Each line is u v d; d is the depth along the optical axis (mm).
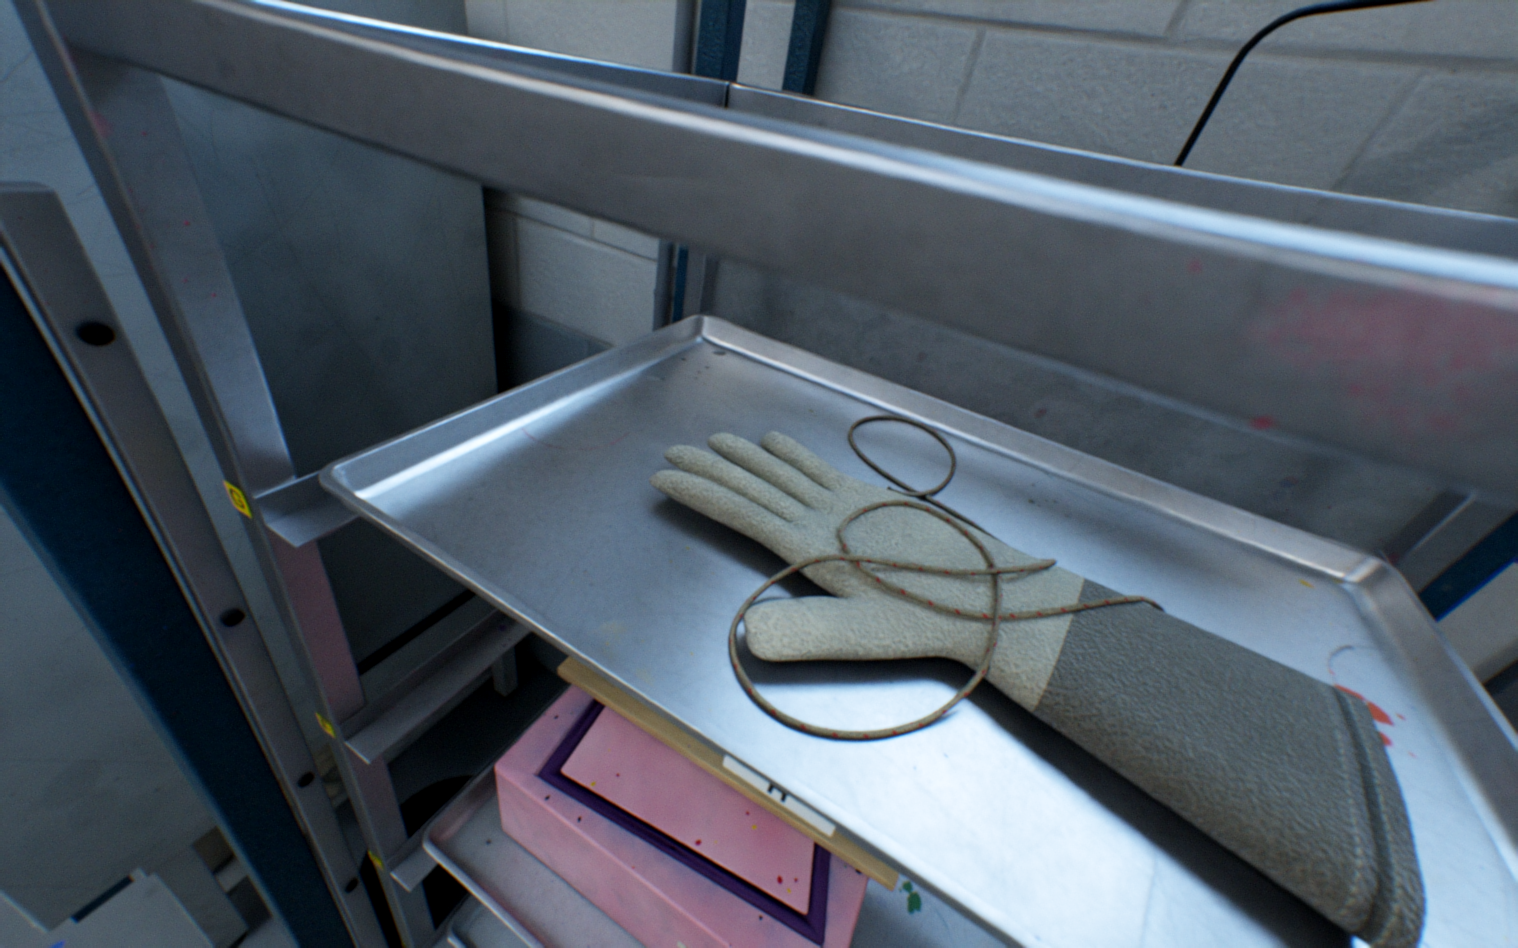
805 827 510
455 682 486
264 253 816
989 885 226
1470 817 289
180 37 173
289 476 326
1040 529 434
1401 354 74
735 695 278
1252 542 456
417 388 1104
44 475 288
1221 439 548
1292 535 445
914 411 551
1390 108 580
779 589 341
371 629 1228
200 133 719
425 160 145
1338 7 483
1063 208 85
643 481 407
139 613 343
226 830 457
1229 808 241
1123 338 88
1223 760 252
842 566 331
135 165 233
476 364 1203
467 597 1241
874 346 679
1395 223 368
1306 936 232
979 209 90
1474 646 715
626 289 1122
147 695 365
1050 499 472
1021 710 296
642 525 369
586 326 1213
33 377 273
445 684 483
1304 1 577
